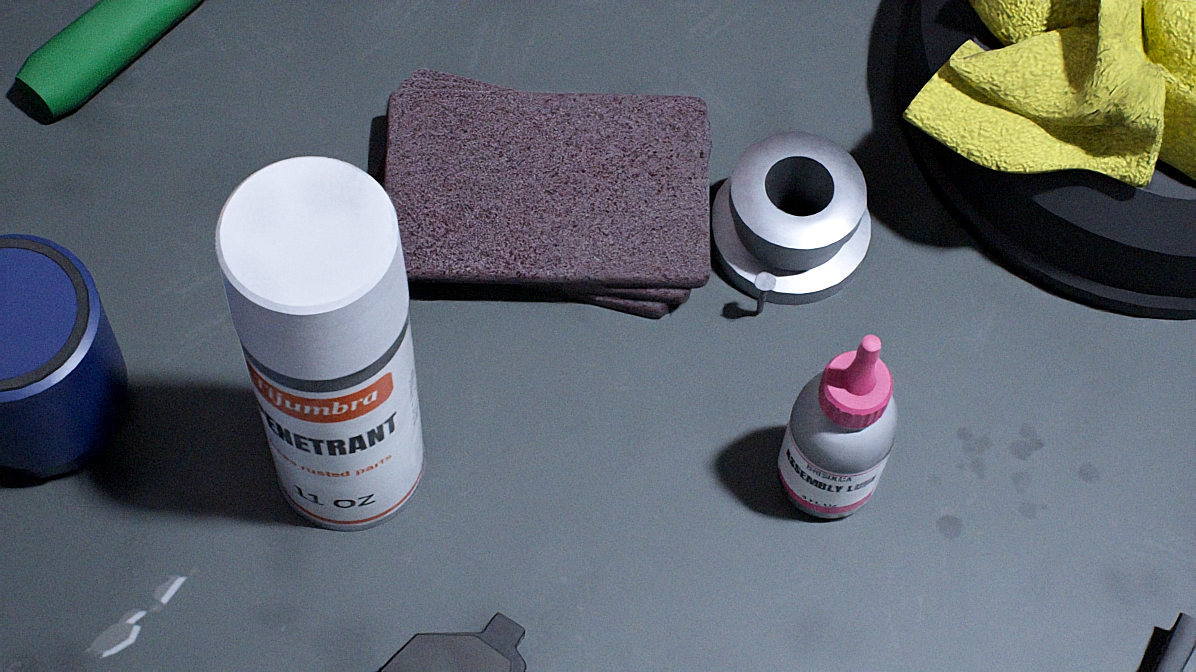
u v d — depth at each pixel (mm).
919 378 917
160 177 953
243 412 899
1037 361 923
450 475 889
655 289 913
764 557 876
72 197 946
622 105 947
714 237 933
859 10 1009
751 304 932
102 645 849
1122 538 885
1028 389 917
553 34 996
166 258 933
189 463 888
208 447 891
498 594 865
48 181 950
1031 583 874
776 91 985
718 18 1004
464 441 896
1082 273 923
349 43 990
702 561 874
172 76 978
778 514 885
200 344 914
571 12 1003
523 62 988
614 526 880
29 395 798
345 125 969
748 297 933
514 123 940
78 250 934
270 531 874
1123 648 862
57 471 871
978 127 888
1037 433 907
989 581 874
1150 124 852
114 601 858
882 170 967
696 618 863
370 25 995
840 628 863
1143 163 871
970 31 920
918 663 857
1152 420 911
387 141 935
